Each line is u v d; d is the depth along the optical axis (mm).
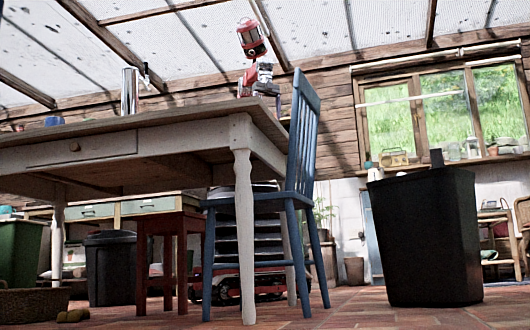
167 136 1709
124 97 2035
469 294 1644
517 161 4016
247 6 3838
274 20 4044
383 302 2044
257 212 2057
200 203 1784
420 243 1727
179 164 2021
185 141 1686
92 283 3061
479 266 1742
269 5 3838
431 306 1730
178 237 2117
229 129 1637
